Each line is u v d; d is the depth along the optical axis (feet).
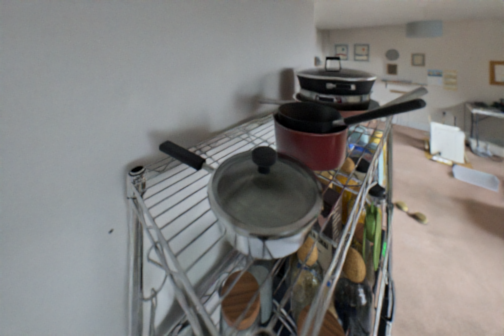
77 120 1.071
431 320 3.804
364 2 7.643
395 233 5.616
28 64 0.935
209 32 1.752
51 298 0.995
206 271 1.731
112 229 1.194
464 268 4.719
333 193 1.848
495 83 10.920
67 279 1.041
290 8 2.876
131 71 1.273
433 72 12.712
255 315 1.042
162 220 1.430
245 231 0.640
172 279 0.698
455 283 4.413
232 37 1.971
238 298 1.099
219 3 1.840
